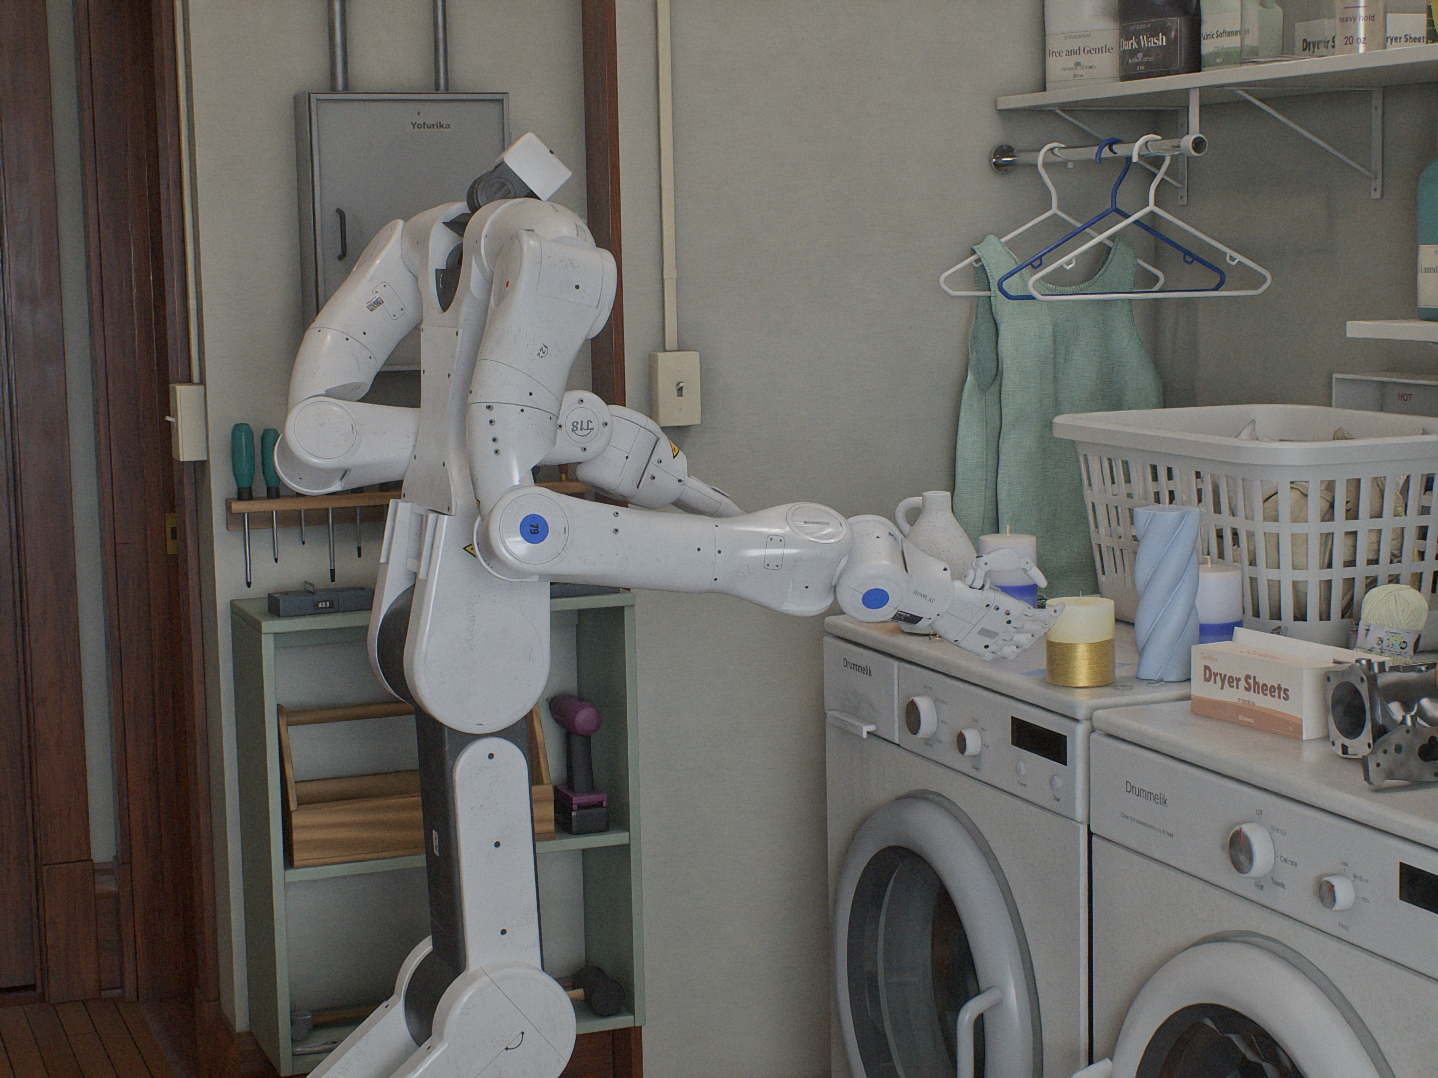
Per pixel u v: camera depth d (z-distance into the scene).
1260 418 3.370
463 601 2.691
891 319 4.065
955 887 2.888
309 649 3.882
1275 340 3.912
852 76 3.995
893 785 3.141
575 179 3.959
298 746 3.892
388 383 3.884
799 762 4.087
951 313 4.103
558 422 2.899
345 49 3.765
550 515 2.474
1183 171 4.120
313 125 3.694
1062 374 3.942
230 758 3.855
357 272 2.913
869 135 4.016
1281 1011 2.259
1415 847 2.130
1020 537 3.179
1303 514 2.876
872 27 3.999
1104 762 2.612
